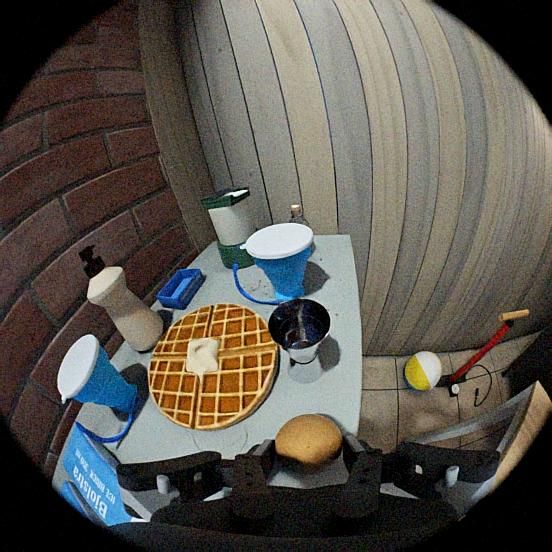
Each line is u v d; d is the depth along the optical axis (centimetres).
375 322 69.3
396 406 60.6
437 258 43.8
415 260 47.2
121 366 19.5
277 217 53.1
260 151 41.8
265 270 22.3
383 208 41.9
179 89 29.3
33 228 9.1
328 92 27.8
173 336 22.3
